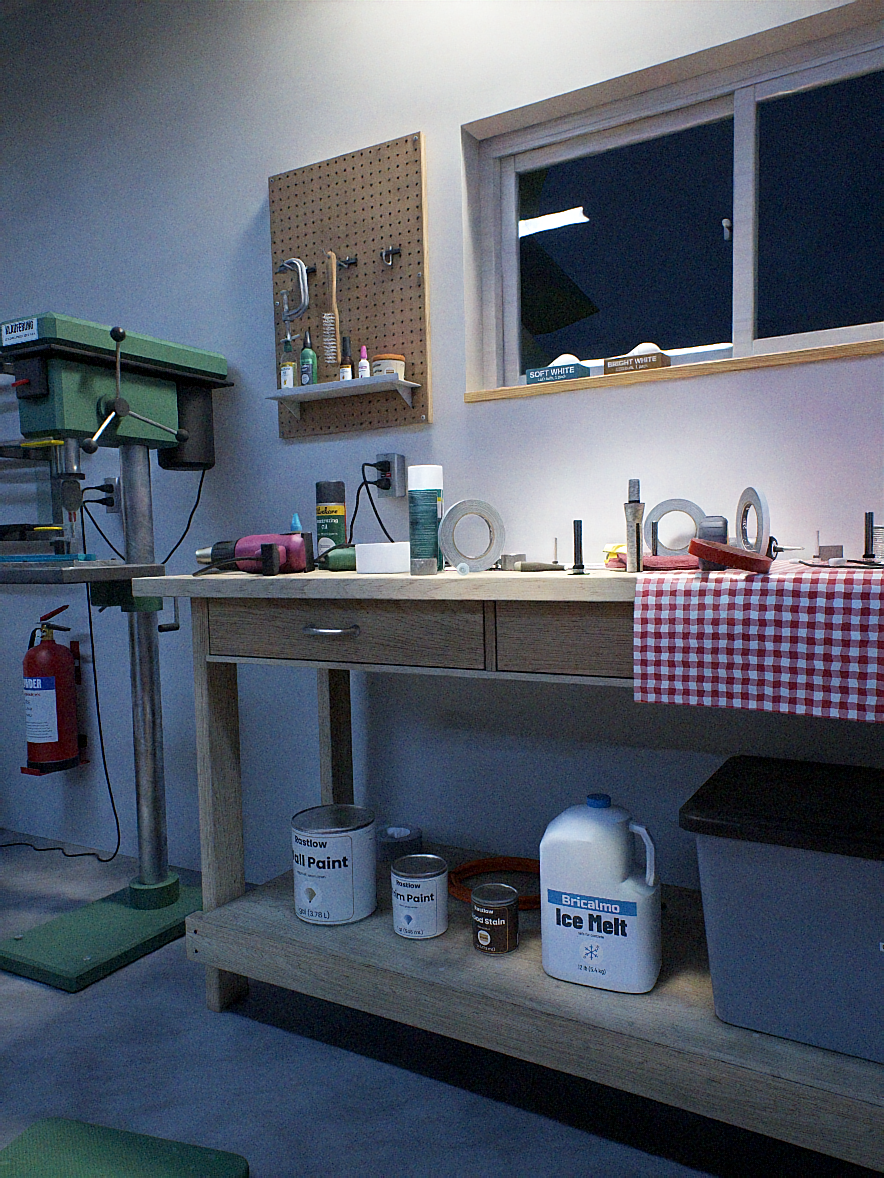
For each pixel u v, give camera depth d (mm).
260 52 2281
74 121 2643
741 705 1112
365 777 2275
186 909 2224
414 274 2070
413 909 1618
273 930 1684
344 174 2149
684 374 1783
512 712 2048
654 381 1830
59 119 2675
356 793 2294
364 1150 1396
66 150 2670
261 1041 1706
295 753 2389
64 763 2704
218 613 1686
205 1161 1344
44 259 2756
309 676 2346
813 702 1068
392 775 2232
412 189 2057
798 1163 1351
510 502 2014
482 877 1918
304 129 2229
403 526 2164
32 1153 1378
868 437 1639
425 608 1451
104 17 2549
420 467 1503
